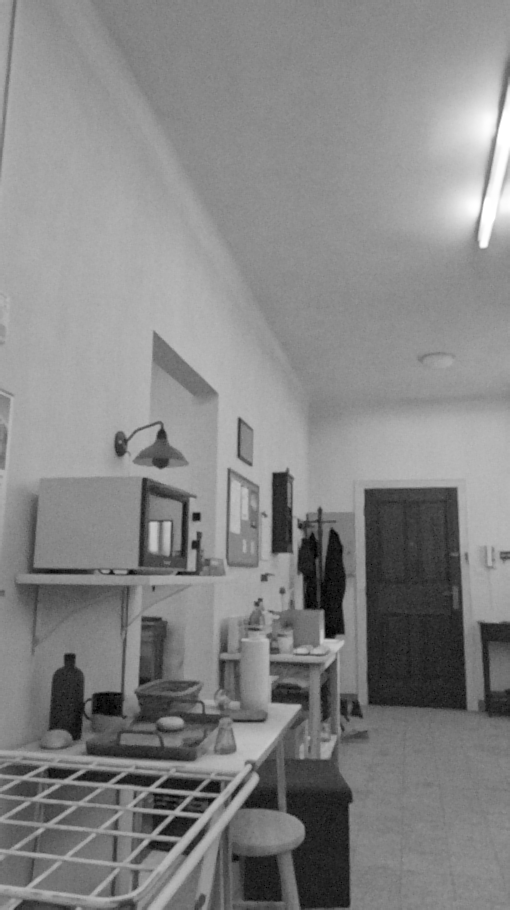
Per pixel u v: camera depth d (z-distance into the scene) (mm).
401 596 6356
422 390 6380
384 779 3939
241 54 2303
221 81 2429
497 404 6480
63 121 1991
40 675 1777
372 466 6643
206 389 3506
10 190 1707
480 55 2294
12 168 1719
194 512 2028
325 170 2953
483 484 6373
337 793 2454
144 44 2265
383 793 3683
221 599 3505
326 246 3630
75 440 2004
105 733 1687
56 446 1894
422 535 6421
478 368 5695
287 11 2125
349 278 4014
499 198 3153
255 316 4517
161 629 4617
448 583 6294
